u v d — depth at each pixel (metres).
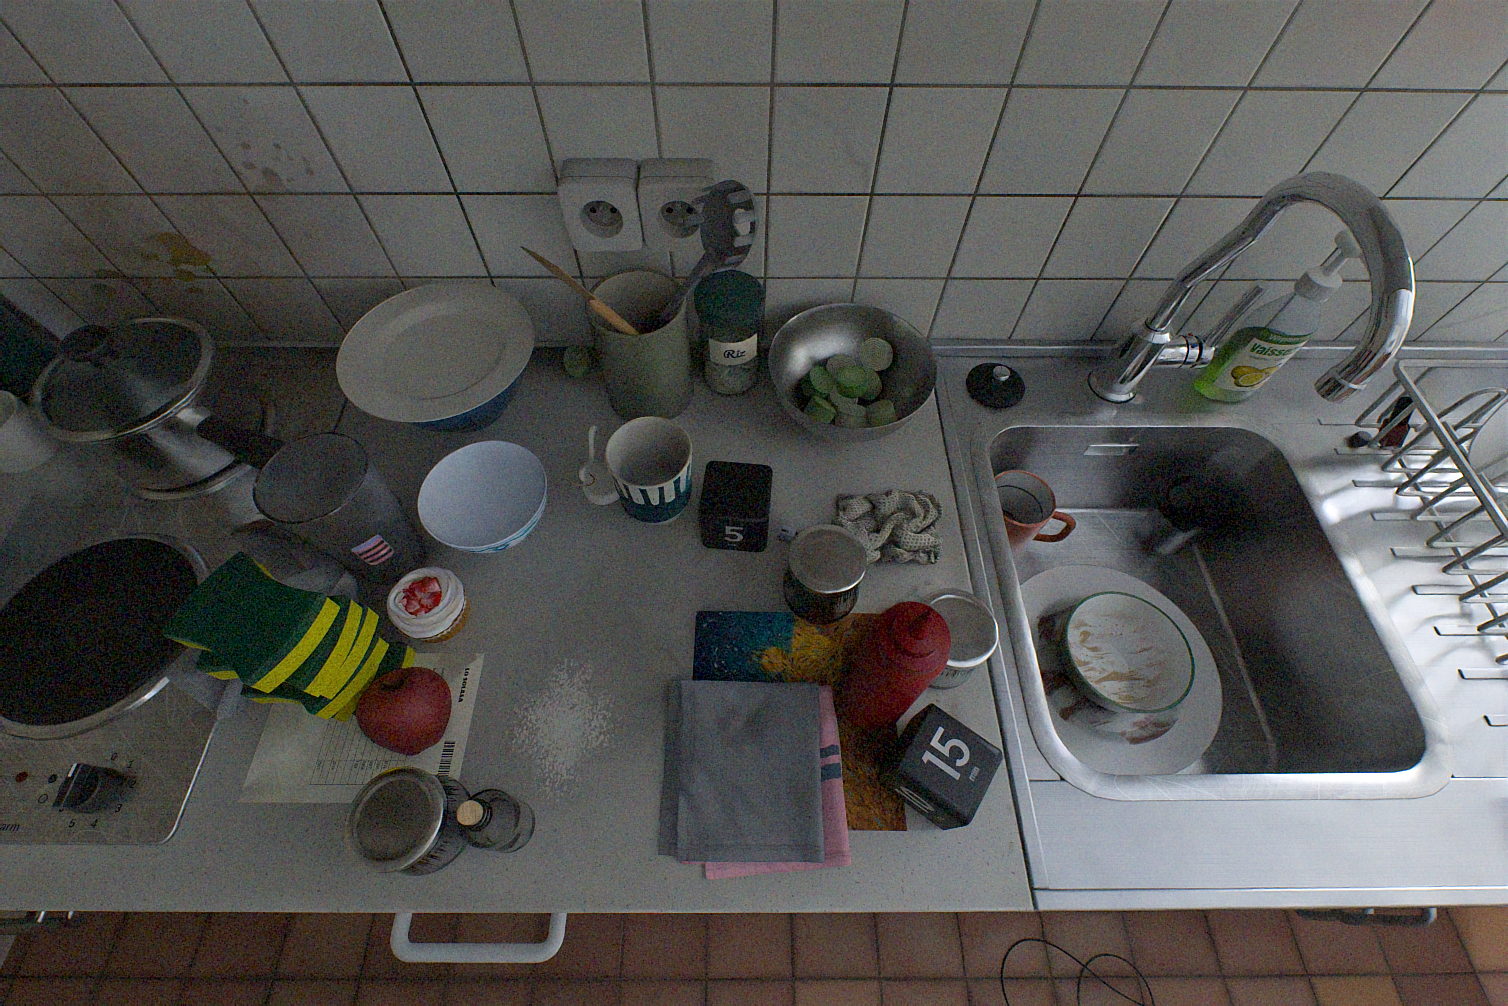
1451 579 0.653
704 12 0.503
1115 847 0.530
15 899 0.502
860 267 0.708
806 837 0.513
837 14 0.504
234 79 0.543
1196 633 0.773
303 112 0.566
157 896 0.503
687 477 0.611
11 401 0.699
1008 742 0.566
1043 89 0.551
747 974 1.214
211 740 0.562
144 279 0.718
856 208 0.647
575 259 0.698
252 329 0.783
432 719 0.525
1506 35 0.515
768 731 0.555
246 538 0.630
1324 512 0.690
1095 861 0.524
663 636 0.613
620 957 1.226
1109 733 0.728
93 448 0.610
